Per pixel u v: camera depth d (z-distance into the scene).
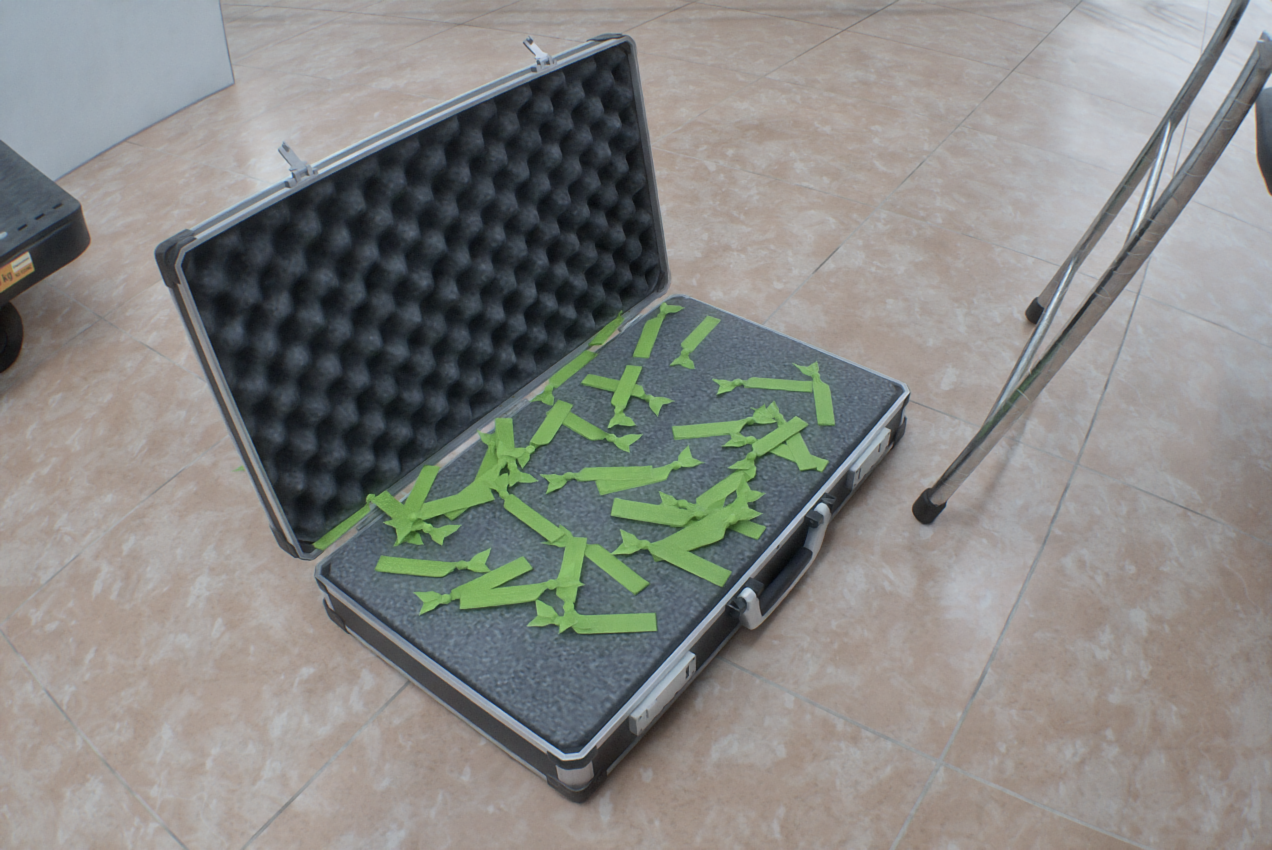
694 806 0.680
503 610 0.738
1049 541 0.867
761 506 0.820
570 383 0.950
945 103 1.695
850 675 0.765
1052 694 0.737
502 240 0.865
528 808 0.680
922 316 1.152
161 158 1.636
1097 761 0.683
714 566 0.765
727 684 0.763
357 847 0.650
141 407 1.054
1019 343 1.108
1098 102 1.750
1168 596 0.805
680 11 2.143
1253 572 0.817
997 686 0.747
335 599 0.772
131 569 0.859
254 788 0.684
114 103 1.676
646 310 1.170
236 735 0.722
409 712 0.745
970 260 1.254
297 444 0.755
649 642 0.715
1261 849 0.585
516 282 0.914
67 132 1.601
